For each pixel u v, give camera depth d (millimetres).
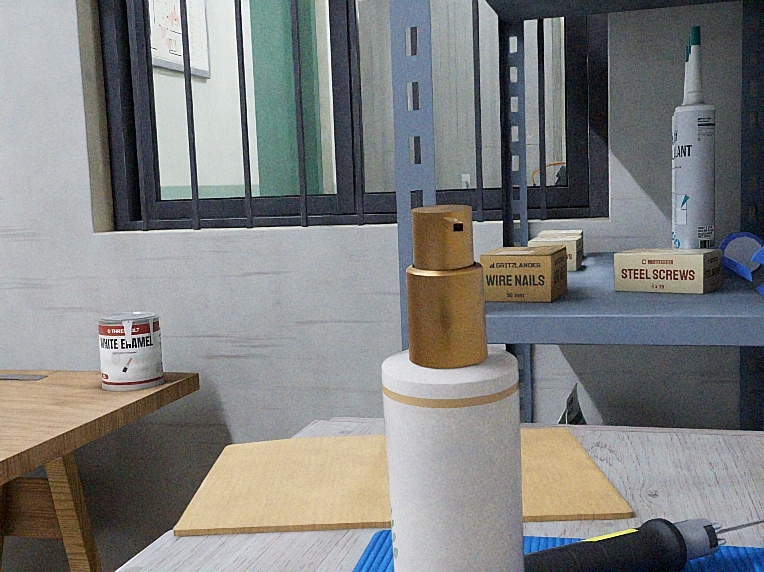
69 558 1789
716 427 1562
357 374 1724
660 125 1530
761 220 1495
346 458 734
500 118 1551
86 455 1903
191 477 1843
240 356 1784
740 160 1504
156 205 1931
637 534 486
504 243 1577
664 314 828
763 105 1474
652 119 1532
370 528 593
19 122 1854
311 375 1749
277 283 1746
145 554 573
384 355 1705
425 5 845
